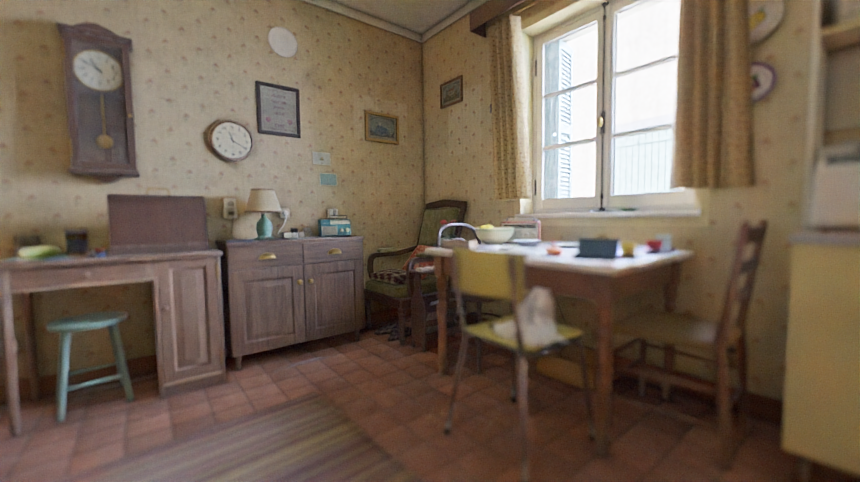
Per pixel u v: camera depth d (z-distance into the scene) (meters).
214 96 2.401
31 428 1.661
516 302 1.249
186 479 1.308
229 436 1.565
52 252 1.824
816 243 1.188
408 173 3.379
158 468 1.368
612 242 1.500
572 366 1.996
